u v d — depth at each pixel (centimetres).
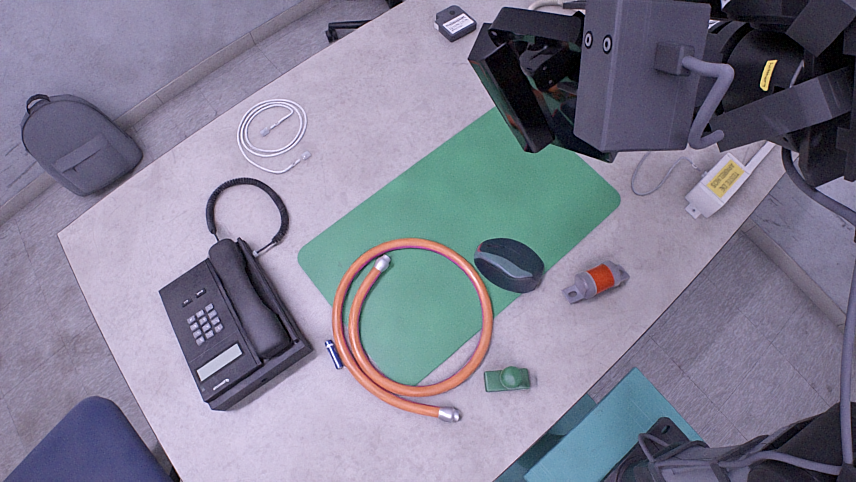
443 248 68.2
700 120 16.7
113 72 149.6
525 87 40.4
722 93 15.2
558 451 60.4
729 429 125.3
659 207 71.8
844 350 18.7
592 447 60.4
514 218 71.3
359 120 79.0
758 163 73.5
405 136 77.6
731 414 126.9
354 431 60.3
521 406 61.1
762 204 136.0
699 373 132.0
